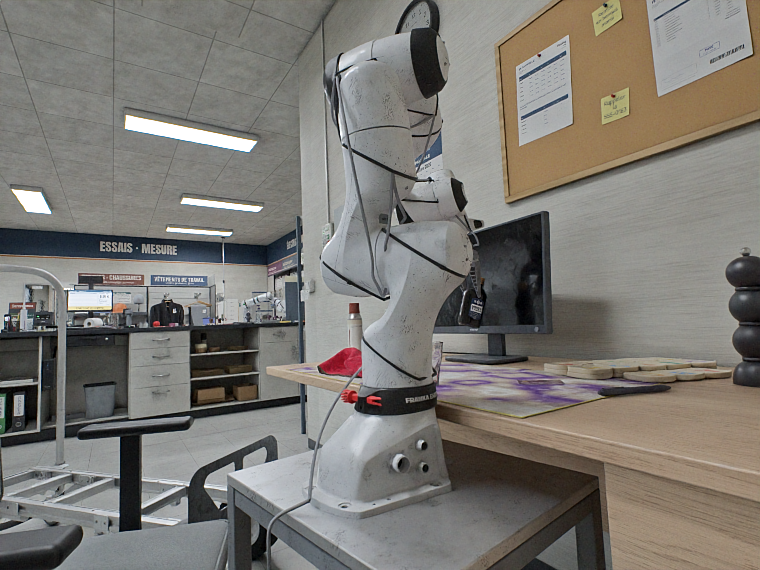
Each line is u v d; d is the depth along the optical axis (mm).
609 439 441
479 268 1108
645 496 425
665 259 1061
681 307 1031
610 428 482
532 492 553
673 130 1036
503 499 535
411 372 598
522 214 1434
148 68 3260
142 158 4940
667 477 391
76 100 3662
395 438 561
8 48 2968
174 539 807
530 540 471
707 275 986
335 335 2628
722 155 964
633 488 435
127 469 929
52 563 401
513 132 1452
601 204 1202
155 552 766
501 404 632
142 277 6959
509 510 504
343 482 535
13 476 1808
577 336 1261
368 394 594
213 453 2924
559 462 1127
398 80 622
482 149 1592
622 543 444
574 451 469
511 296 1176
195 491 1199
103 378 4200
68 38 2894
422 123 772
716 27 962
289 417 3977
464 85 1677
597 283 1210
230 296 9926
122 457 929
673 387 722
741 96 924
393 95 601
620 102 1144
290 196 6622
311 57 2984
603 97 1185
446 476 593
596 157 1201
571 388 744
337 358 1118
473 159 1631
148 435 3512
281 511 534
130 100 3697
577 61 1253
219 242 9898
